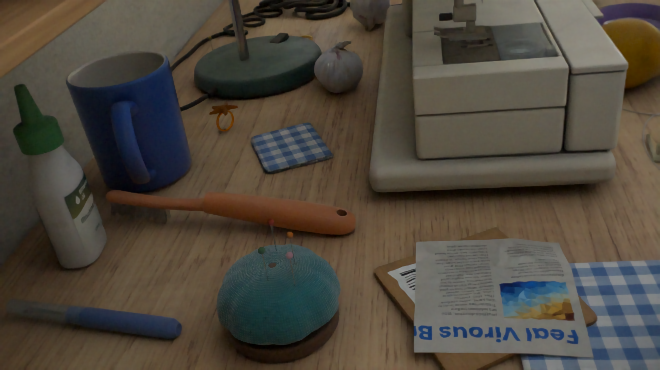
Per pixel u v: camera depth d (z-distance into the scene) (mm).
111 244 479
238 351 371
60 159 428
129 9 744
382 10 804
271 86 671
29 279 454
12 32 279
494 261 402
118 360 376
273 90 673
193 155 584
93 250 457
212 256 451
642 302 364
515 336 347
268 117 634
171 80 523
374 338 367
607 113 434
